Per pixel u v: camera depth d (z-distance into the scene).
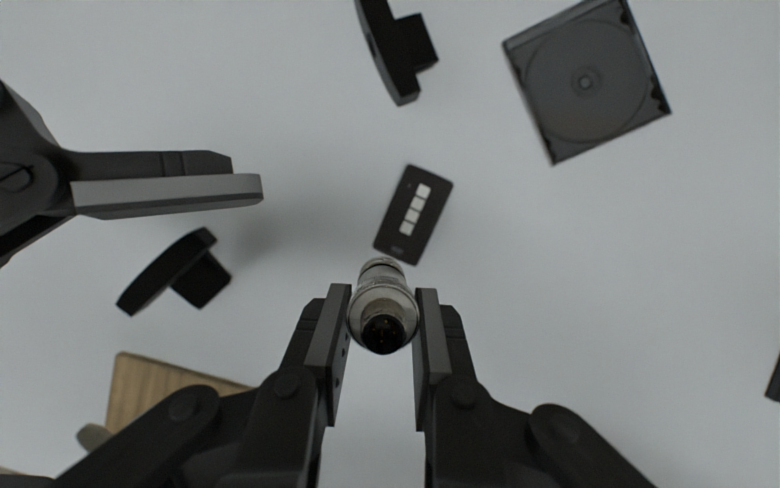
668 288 0.358
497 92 0.355
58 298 0.422
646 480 0.056
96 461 0.055
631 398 0.371
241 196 0.082
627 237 0.357
